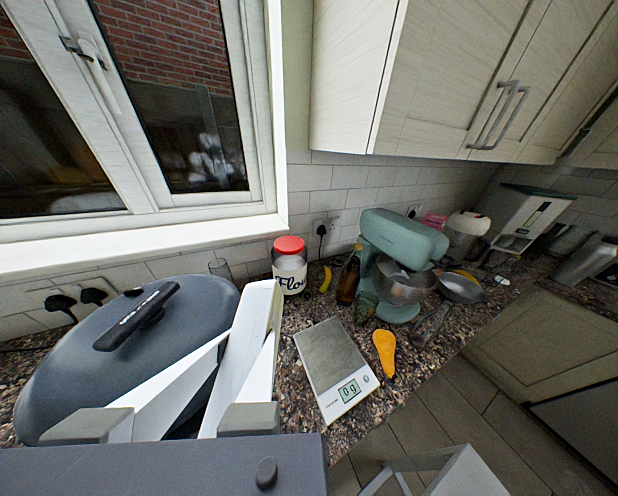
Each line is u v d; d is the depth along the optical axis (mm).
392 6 235
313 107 474
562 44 412
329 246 867
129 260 490
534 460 881
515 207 973
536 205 910
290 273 556
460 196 1246
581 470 862
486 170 1213
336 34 340
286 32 393
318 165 600
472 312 639
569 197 845
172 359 234
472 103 379
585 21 406
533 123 546
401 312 578
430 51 273
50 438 57
